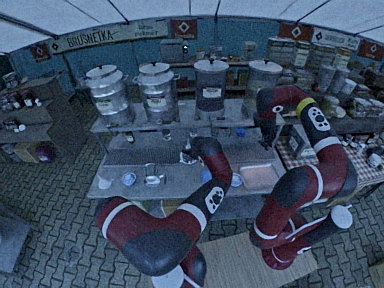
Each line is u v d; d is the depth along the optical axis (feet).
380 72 11.106
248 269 2.601
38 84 5.907
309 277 3.999
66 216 5.672
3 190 6.236
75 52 11.764
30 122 6.350
